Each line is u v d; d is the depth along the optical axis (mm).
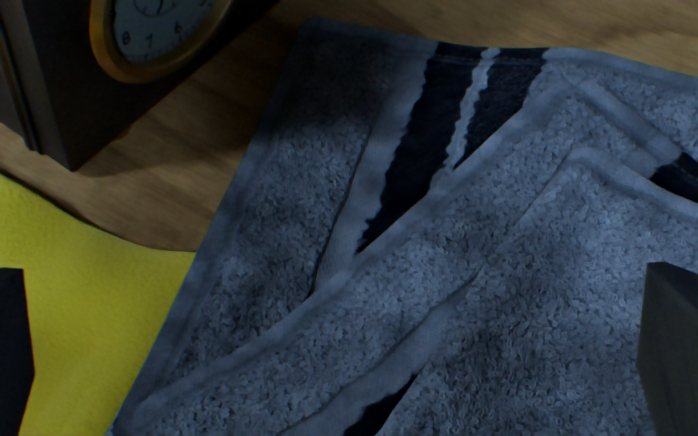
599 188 523
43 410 508
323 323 518
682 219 524
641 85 568
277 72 587
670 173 543
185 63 570
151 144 569
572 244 514
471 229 529
